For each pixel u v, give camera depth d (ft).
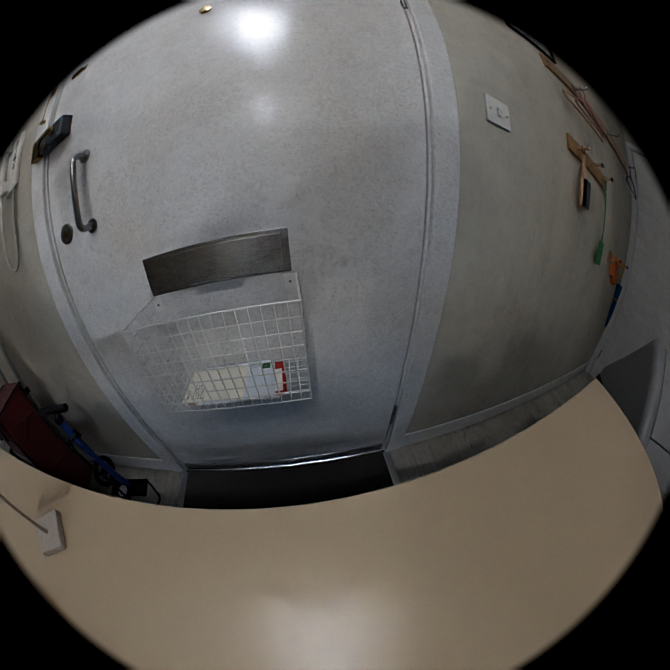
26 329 1.045
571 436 0.503
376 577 0.342
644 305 1.344
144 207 0.998
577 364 3.283
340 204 1.249
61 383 1.558
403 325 1.859
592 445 0.429
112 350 1.525
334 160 1.075
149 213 1.033
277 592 0.317
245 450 2.612
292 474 2.813
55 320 1.168
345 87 0.761
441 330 1.938
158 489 2.450
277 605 0.288
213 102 0.702
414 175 1.161
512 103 0.643
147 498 2.292
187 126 0.762
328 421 2.462
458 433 3.107
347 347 1.904
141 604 0.186
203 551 0.380
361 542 0.419
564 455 0.459
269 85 0.702
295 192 1.169
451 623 0.193
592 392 0.622
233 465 2.784
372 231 1.377
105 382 1.626
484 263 1.586
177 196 1.027
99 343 1.453
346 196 1.222
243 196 1.129
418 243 1.457
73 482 1.522
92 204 0.827
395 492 0.517
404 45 0.475
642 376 0.429
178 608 0.223
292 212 1.241
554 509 0.335
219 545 0.401
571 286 1.871
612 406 0.509
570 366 3.188
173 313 1.476
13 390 0.847
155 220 1.073
